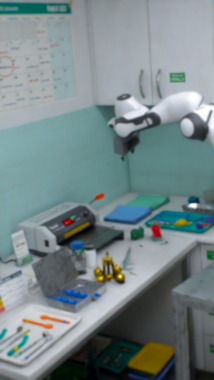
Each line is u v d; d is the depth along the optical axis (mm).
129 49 3001
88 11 3075
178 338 2223
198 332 2921
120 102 2440
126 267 2463
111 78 3109
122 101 2435
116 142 2565
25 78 2712
